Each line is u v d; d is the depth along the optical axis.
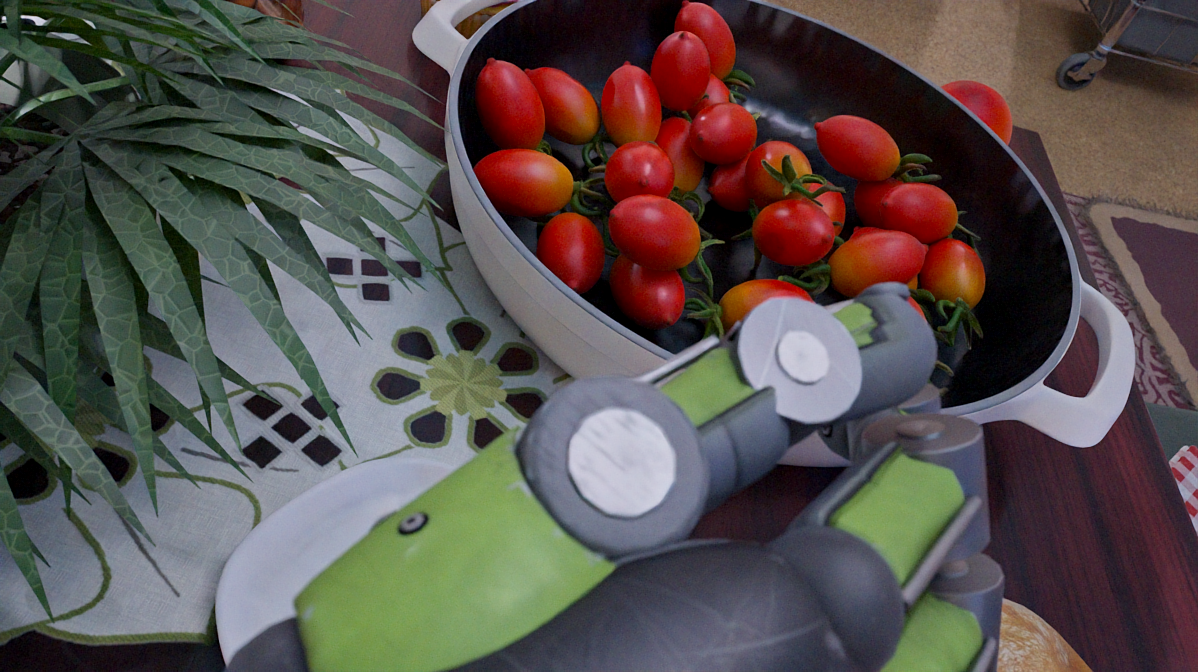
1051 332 0.426
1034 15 2.374
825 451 0.367
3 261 0.242
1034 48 2.242
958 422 0.143
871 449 0.139
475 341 0.404
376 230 0.431
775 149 0.447
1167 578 0.415
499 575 0.097
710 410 0.122
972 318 0.453
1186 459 0.726
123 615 0.294
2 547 0.298
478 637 0.094
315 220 0.262
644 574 0.103
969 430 0.140
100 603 0.294
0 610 0.286
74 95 0.293
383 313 0.400
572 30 0.517
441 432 0.369
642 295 0.404
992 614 0.145
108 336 0.231
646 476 0.111
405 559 0.099
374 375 0.378
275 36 0.324
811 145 0.563
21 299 0.229
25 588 0.292
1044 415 0.387
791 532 0.116
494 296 0.423
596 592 0.101
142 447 0.227
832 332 0.130
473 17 0.527
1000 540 0.405
